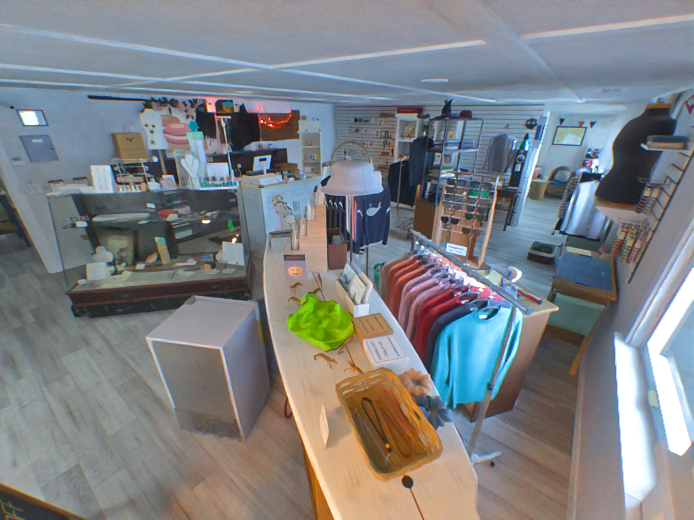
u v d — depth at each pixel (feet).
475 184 6.667
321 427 2.609
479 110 19.020
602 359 6.912
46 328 10.166
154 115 9.706
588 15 2.541
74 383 8.113
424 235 16.554
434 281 5.614
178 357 5.742
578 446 6.314
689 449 2.806
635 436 3.968
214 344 5.462
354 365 3.131
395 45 3.696
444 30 3.027
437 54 4.213
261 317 7.659
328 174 11.274
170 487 5.878
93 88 10.381
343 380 2.863
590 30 2.858
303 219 5.135
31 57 4.747
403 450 2.452
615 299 7.206
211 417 6.482
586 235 12.147
